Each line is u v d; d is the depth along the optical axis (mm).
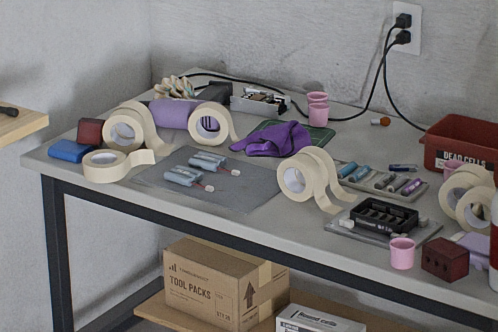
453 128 3114
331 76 3378
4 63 3246
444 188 2818
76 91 3481
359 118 3298
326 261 2724
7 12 3214
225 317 3418
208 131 3240
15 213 3402
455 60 3164
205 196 2934
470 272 2644
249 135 3181
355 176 2972
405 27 3170
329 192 2951
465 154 2970
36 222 3474
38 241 3498
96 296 3750
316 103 3266
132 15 3591
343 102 3386
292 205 2899
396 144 3164
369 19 3257
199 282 3436
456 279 2612
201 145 3171
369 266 2669
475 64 3138
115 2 3523
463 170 2833
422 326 3493
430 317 3469
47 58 3363
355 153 3124
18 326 3513
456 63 3165
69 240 3598
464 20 3114
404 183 2961
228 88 3350
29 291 3516
